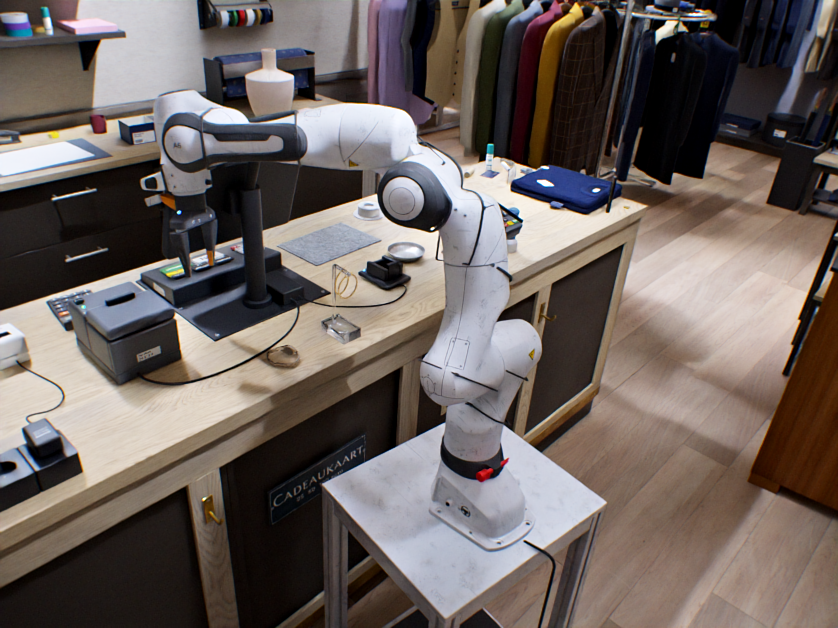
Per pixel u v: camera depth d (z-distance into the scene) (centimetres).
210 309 161.7
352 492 137.4
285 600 175.1
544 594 209.8
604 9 290.7
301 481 157.2
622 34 289.3
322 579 184.5
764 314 373.5
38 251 258.3
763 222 493.9
